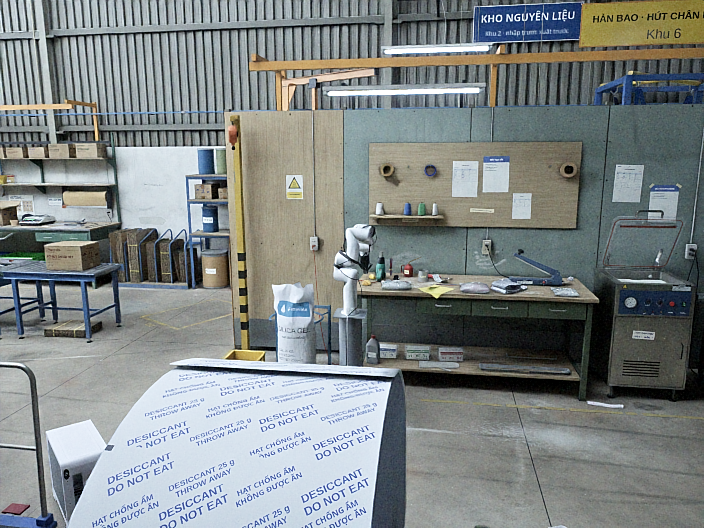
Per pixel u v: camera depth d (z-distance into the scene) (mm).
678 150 4341
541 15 6863
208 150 7471
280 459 282
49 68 7954
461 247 4758
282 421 305
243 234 4922
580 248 4602
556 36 6882
